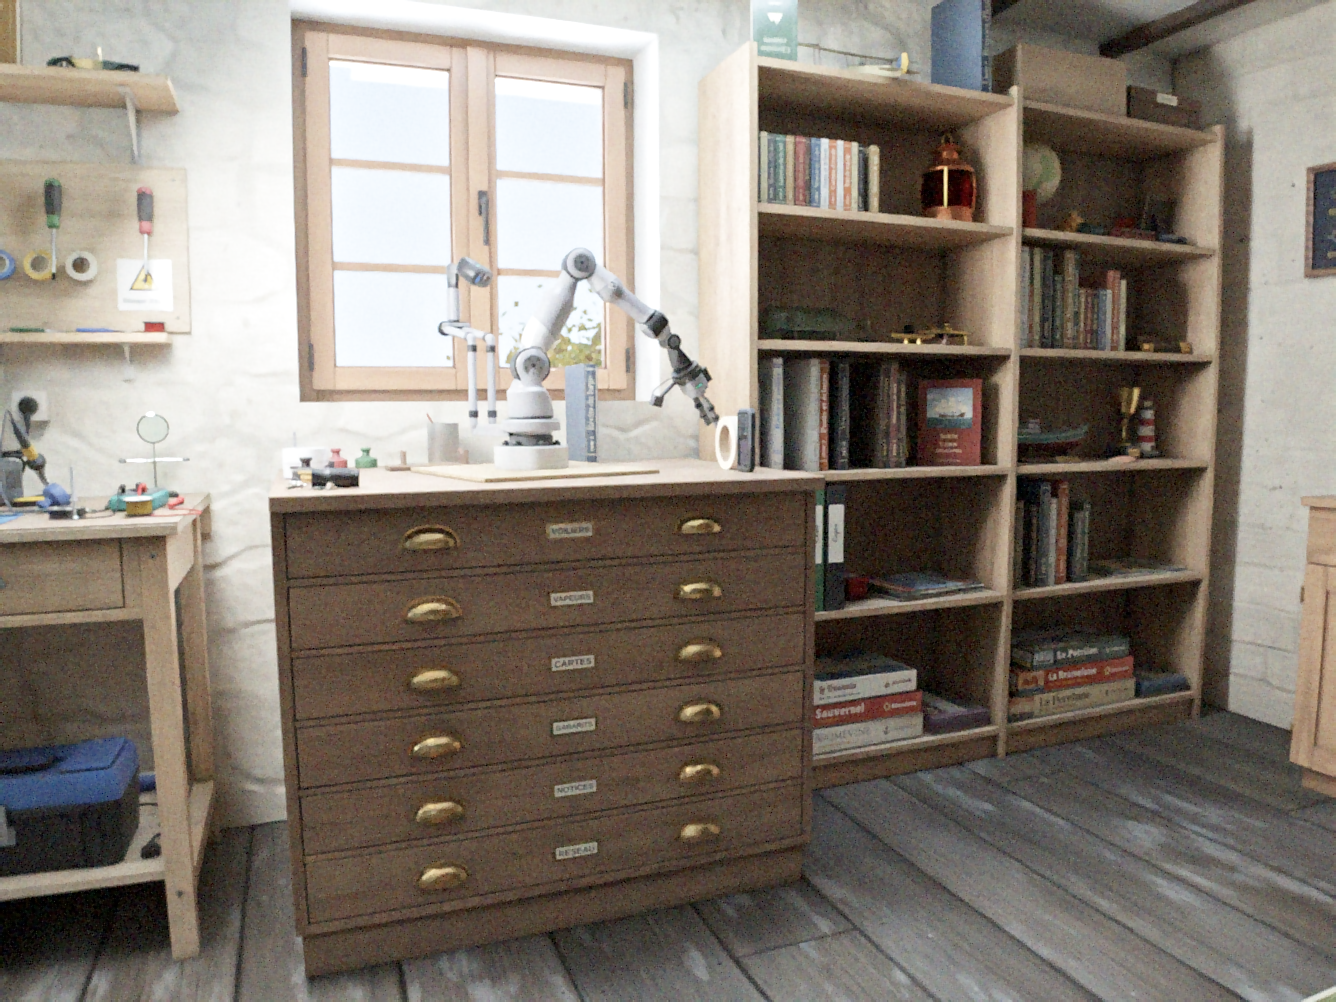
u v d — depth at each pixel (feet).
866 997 5.029
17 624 4.887
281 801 7.257
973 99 7.823
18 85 5.840
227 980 5.150
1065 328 8.519
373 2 7.099
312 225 7.491
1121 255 9.114
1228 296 9.505
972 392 8.219
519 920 5.640
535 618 5.438
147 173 6.484
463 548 5.251
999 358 8.315
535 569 5.416
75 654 6.637
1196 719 9.442
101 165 6.372
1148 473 9.893
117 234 6.452
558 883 5.641
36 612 4.915
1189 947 5.392
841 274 8.561
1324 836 6.740
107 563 5.021
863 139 8.522
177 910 5.301
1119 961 5.286
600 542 5.540
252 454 6.977
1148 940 5.508
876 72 7.624
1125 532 10.137
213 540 6.917
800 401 7.776
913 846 6.815
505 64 7.925
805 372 7.679
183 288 6.641
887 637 9.103
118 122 6.421
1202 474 9.266
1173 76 9.984
